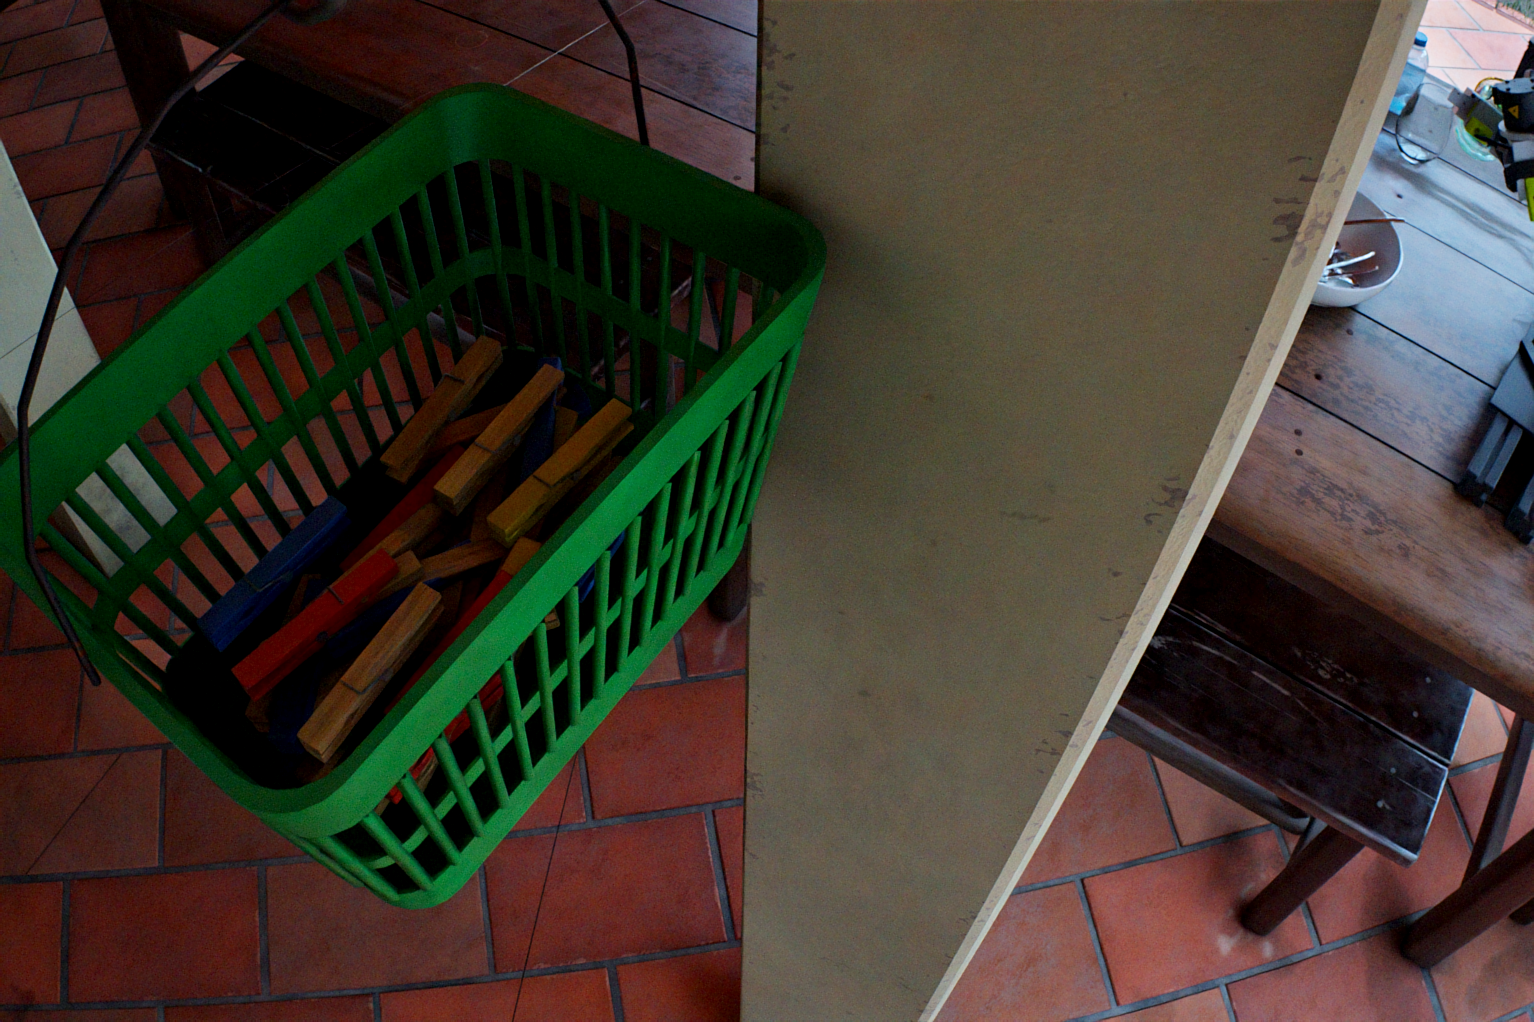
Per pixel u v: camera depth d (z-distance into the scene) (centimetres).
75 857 184.5
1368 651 161.1
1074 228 36.7
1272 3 27.7
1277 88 29.2
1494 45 345.4
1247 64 29.3
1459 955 177.8
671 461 38.3
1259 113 30.1
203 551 221.6
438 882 41.5
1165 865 189.6
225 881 184.4
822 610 61.4
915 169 38.9
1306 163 30.2
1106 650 49.9
